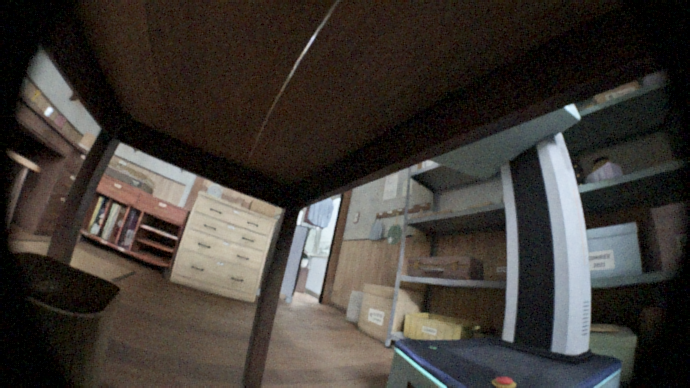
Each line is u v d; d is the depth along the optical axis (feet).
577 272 1.232
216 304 4.076
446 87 0.817
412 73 0.798
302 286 10.417
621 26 0.243
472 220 4.152
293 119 1.241
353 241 8.738
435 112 0.883
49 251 0.800
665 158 1.429
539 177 1.862
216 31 0.704
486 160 2.509
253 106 1.174
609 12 0.268
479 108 0.680
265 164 1.922
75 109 3.183
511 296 1.845
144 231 4.680
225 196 6.974
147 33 0.671
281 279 2.005
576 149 2.930
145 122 1.502
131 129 1.451
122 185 4.140
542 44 0.490
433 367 1.193
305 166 1.810
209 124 1.421
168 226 5.534
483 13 0.490
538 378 0.823
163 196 5.799
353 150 1.445
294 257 7.357
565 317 1.164
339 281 8.475
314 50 0.779
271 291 1.919
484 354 1.440
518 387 0.768
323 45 0.751
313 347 3.244
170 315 2.508
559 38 0.431
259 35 0.727
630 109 1.679
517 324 1.629
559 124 1.587
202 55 0.828
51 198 2.233
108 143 1.269
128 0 0.486
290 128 1.333
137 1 0.503
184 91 1.089
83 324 0.467
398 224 6.959
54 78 2.090
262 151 1.693
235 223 5.707
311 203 1.875
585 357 0.912
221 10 0.612
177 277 4.471
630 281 1.190
